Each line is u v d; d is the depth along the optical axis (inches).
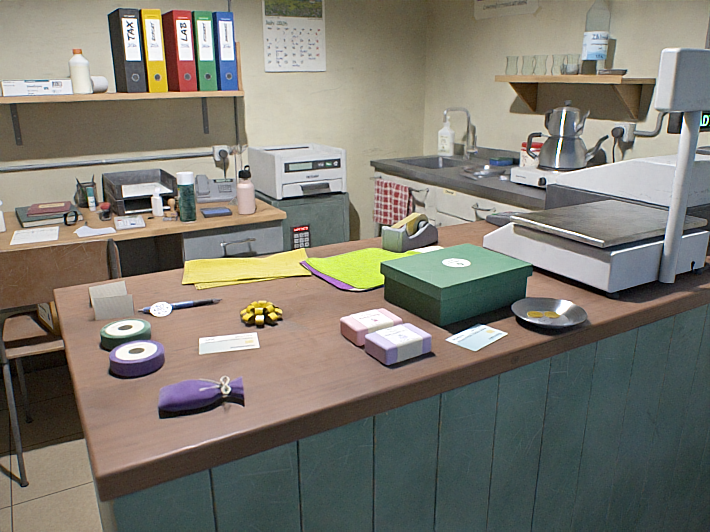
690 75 36.51
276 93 113.42
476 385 34.08
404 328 33.36
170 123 105.07
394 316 35.10
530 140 90.33
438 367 31.17
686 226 43.93
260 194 109.82
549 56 99.10
